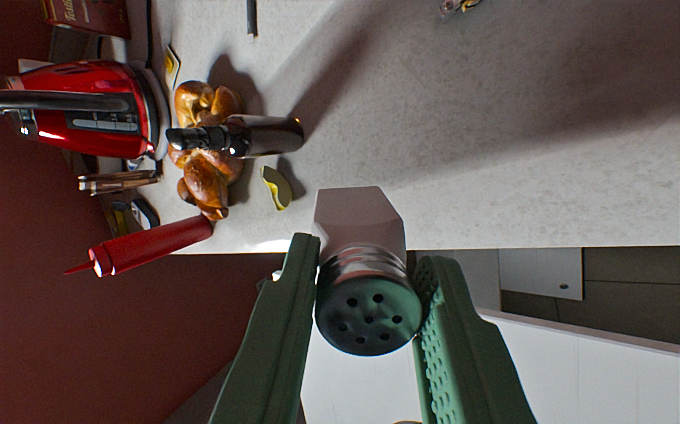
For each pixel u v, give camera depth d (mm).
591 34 150
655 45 138
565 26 156
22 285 767
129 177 515
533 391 191
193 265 1179
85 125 402
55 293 819
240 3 308
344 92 254
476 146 198
